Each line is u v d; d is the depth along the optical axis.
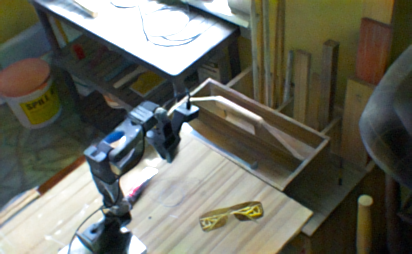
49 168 2.580
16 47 3.113
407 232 1.524
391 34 1.404
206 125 1.709
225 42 1.874
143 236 1.263
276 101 1.935
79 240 1.198
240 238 1.222
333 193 1.471
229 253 1.200
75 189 1.395
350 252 1.715
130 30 1.973
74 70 2.384
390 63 1.571
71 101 2.908
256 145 1.575
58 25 2.980
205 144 1.561
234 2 1.879
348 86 1.559
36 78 2.672
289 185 1.433
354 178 1.496
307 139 1.573
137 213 1.313
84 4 2.088
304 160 1.466
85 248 1.242
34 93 2.637
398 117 1.058
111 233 1.205
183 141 1.460
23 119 2.754
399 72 1.159
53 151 2.661
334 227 1.508
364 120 1.117
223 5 1.923
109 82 2.290
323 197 1.466
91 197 1.368
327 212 1.431
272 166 1.555
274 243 1.201
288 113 1.843
